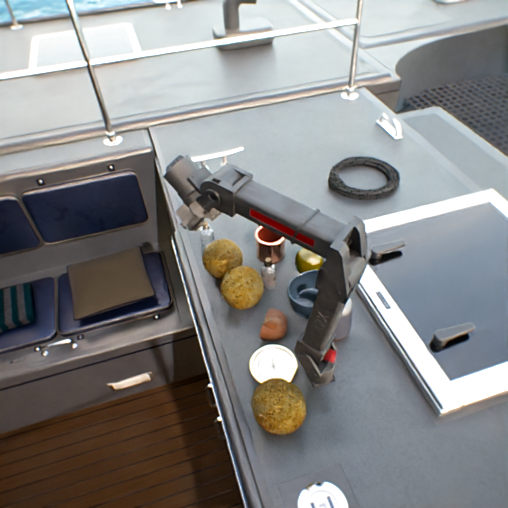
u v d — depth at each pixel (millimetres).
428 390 951
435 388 938
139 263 1850
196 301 1185
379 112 1863
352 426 930
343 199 1464
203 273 1254
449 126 2087
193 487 1740
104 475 1785
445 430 917
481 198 1373
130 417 1952
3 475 1800
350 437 914
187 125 1850
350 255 732
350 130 1770
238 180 759
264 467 879
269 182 1546
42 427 1941
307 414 952
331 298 739
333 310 785
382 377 1006
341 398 975
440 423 928
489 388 933
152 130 1835
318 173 1572
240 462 890
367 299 1140
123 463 1815
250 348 1074
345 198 1467
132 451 1848
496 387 934
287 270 1250
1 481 1784
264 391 900
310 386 998
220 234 1367
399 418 938
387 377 1006
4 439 1910
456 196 1451
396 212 1407
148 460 1819
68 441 1888
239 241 1341
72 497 1732
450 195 1456
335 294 726
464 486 841
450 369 1410
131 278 1770
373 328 1101
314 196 1481
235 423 947
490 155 1906
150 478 1770
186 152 1704
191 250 1324
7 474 1802
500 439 900
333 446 903
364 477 859
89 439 1890
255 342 1086
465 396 923
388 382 997
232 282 1113
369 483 851
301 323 1120
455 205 1355
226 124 1843
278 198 729
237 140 1751
